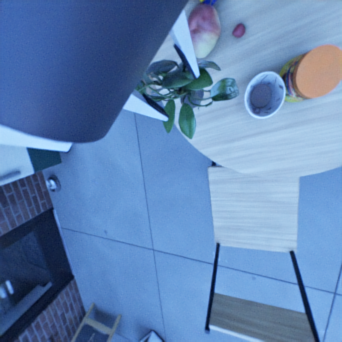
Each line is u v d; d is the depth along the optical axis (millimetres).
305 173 422
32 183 2004
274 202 737
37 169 1414
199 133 492
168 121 182
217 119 462
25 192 1941
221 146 479
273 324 568
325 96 367
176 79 126
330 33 337
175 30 94
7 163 1231
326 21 335
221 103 447
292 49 365
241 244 855
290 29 357
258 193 752
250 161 462
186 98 178
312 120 387
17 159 1285
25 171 1335
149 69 143
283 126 411
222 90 142
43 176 2114
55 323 2306
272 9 359
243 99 426
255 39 383
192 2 408
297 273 683
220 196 823
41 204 2100
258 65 395
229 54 410
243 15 379
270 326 565
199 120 481
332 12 328
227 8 386
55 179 2004
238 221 825
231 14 387
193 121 160
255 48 388
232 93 145
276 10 357
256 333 556
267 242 801
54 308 2285
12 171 1259
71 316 2528
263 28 373
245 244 846
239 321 596
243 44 394
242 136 451
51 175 2026
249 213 793
